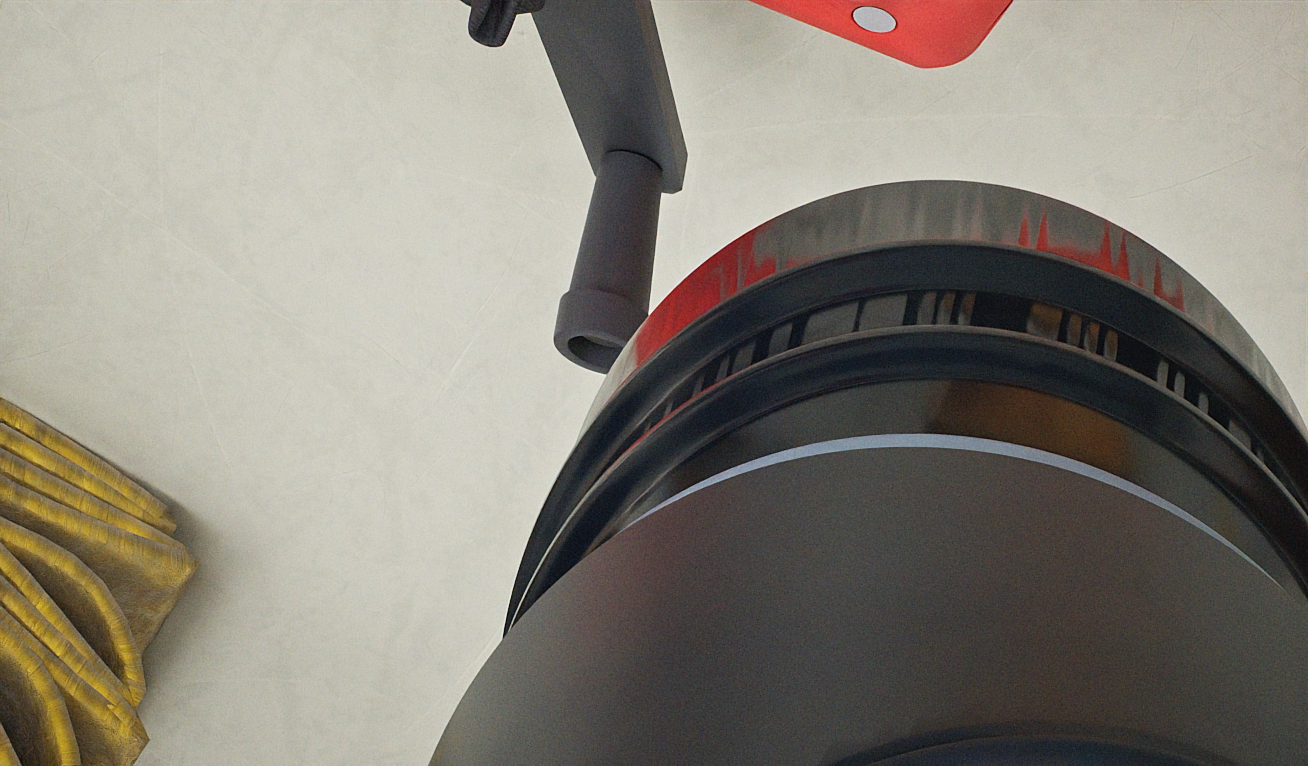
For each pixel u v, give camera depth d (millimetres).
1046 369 147
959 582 128
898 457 135
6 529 477
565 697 131
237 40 442
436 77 443
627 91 381
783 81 439
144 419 489
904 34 369
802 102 441
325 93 447
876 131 443
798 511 133
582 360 394
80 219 465
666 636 130
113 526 489
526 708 133
